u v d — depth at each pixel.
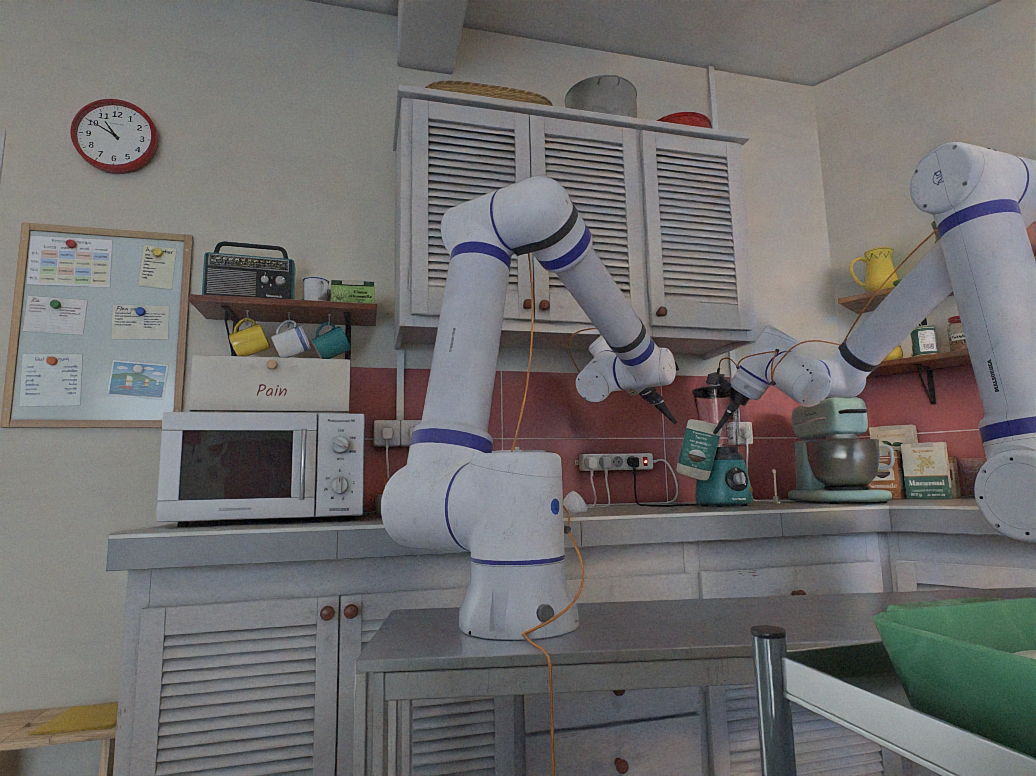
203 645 1.281
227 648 1.286
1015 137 2.111
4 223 1.772
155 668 1.243
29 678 1.626
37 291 1.760
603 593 1.507
